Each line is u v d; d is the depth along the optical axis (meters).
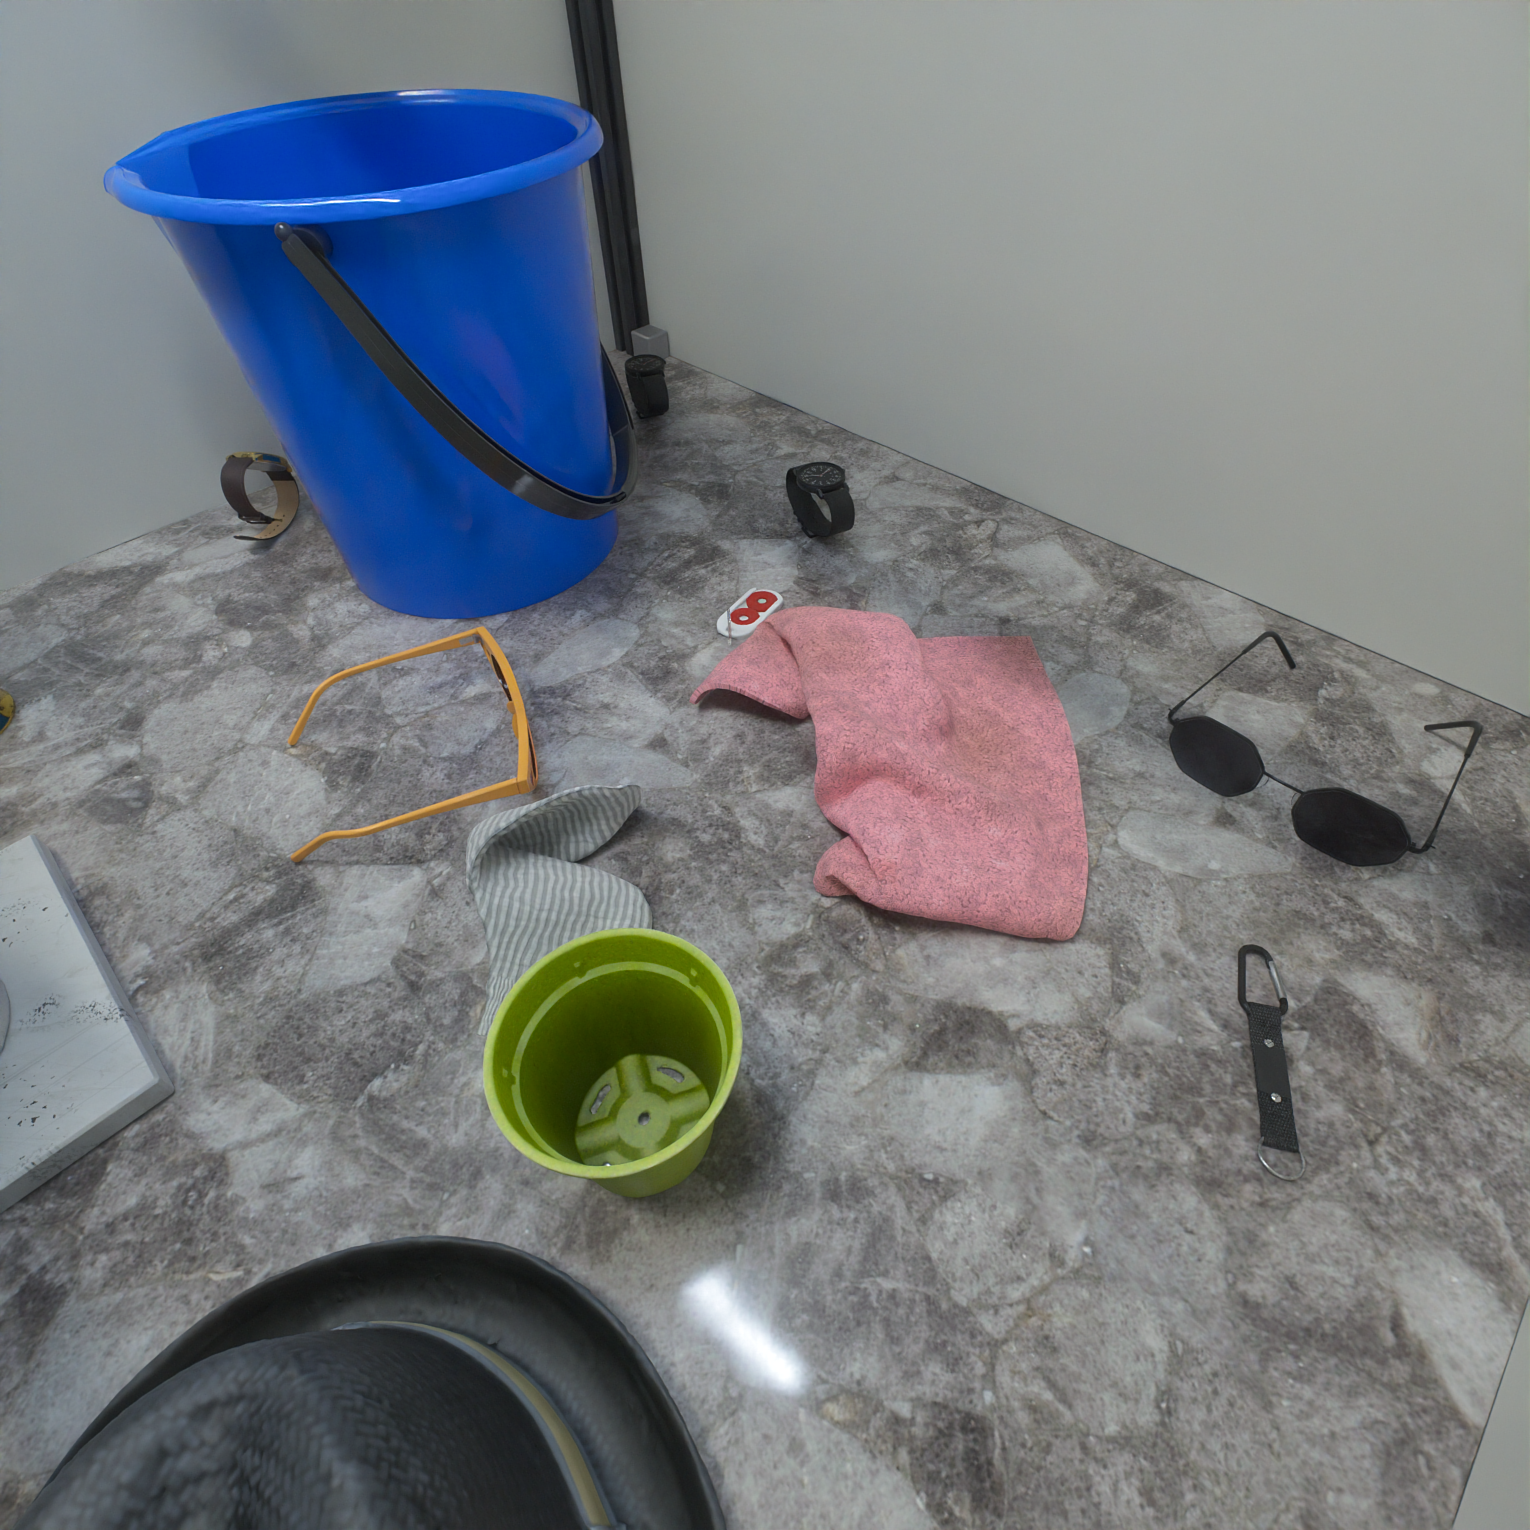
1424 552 0.516
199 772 0.519
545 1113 0.335
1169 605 0.608
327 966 0.427
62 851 0.480
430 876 0.463
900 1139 0.364
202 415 0.689
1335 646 0.573
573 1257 0.336
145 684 0.576
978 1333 0.316
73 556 0.675
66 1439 0.301
